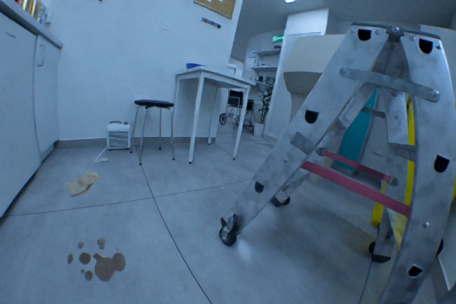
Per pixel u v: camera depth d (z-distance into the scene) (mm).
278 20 2450
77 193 581
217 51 1538
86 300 236
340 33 1889
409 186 612
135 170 962
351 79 269
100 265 346
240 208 555
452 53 473
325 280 451
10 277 145
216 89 1668
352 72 261
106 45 901
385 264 500
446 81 128
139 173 939
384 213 502
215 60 1575
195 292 372
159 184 878
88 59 859
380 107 1692
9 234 236
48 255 280
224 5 1298
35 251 261
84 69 873
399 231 312
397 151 431
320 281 448
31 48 344
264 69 3177
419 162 195
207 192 913
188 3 1110
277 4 1935
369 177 1919
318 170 386
